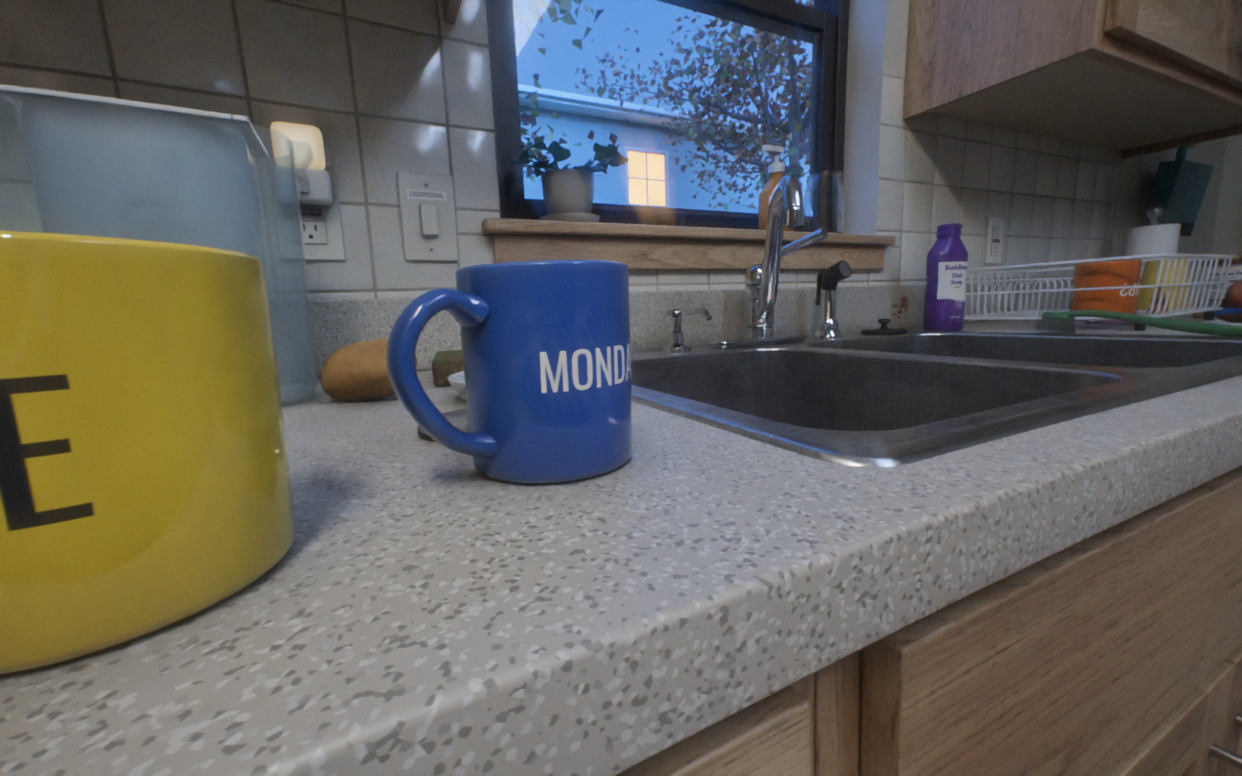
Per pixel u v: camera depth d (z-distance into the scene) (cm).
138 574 12.2
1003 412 31.3
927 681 21.1
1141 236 142.8
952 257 98.8
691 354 73.2
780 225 70.9
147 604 12.4
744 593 13.7
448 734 10.2
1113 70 96.5
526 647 11.6
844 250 103.0
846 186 114.1
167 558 12.6
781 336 85.6
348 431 33.9
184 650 12.1
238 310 14.1
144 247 11.9
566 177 74.8
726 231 86.9
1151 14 84.9
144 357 12.0
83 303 11.2
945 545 18.0
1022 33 89.3
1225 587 38.0
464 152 68.6
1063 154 139.9
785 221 62.0
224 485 13.6
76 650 11.7
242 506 14.1
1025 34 88.9
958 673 22.2
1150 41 86.4
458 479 23.4
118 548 11.9
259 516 14.7
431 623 12.6
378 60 62.9
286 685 10.8
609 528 17.7
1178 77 96.5
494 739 10.7
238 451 14.0
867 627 16.3
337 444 30.6
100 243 11.3
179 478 12.7
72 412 11.2
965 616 22.2
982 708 23.4
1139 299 106.4
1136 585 30.3
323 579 15.0
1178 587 33.5
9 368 10.7
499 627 12.4
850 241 101.4
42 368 10.9
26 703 10.7
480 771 10.6
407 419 37.1
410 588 14.3
